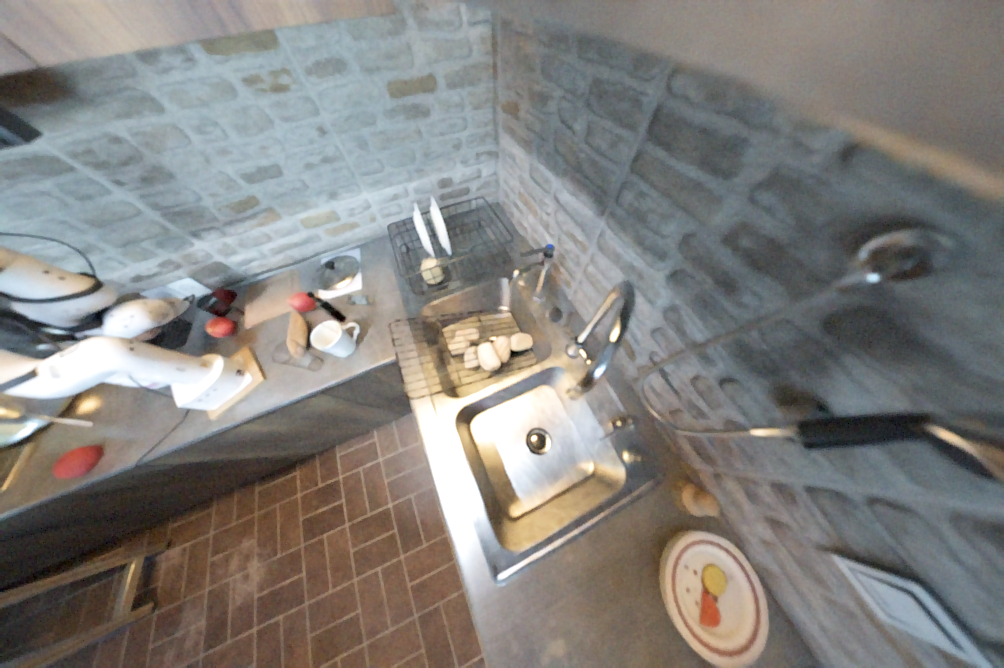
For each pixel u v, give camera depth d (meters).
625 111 0.346
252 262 0.791
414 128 0.681
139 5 0.223
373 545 1.121
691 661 0.376
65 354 0.371
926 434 0.148
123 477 0.601
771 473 0.347
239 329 0.731
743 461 0.388
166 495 0.846
